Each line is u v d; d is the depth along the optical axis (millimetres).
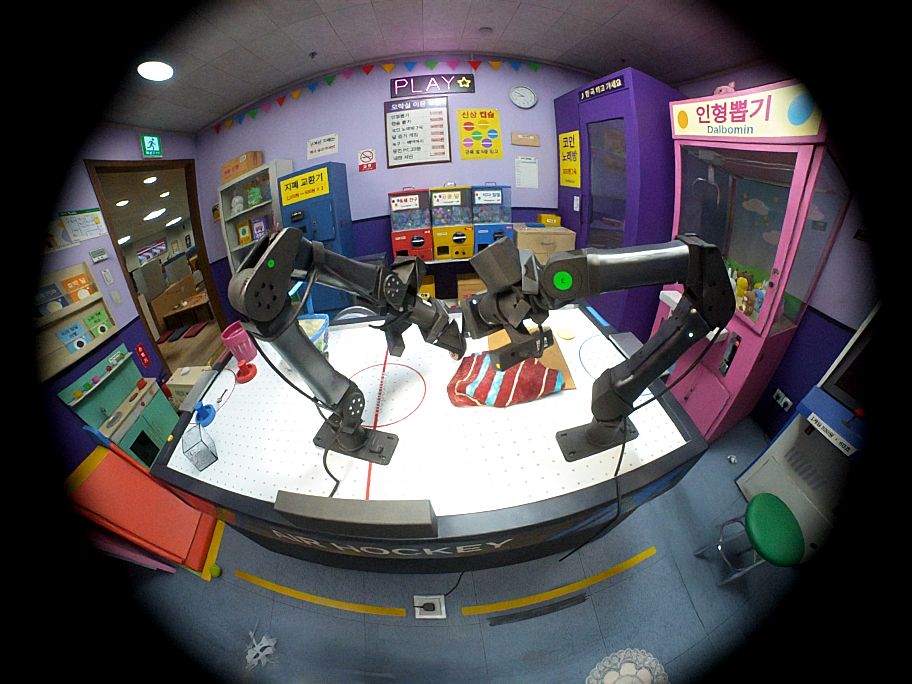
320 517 284
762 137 334
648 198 1148
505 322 437
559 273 351
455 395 632
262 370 735
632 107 862
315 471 450
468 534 337
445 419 576
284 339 317
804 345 617
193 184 1422
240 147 1484
